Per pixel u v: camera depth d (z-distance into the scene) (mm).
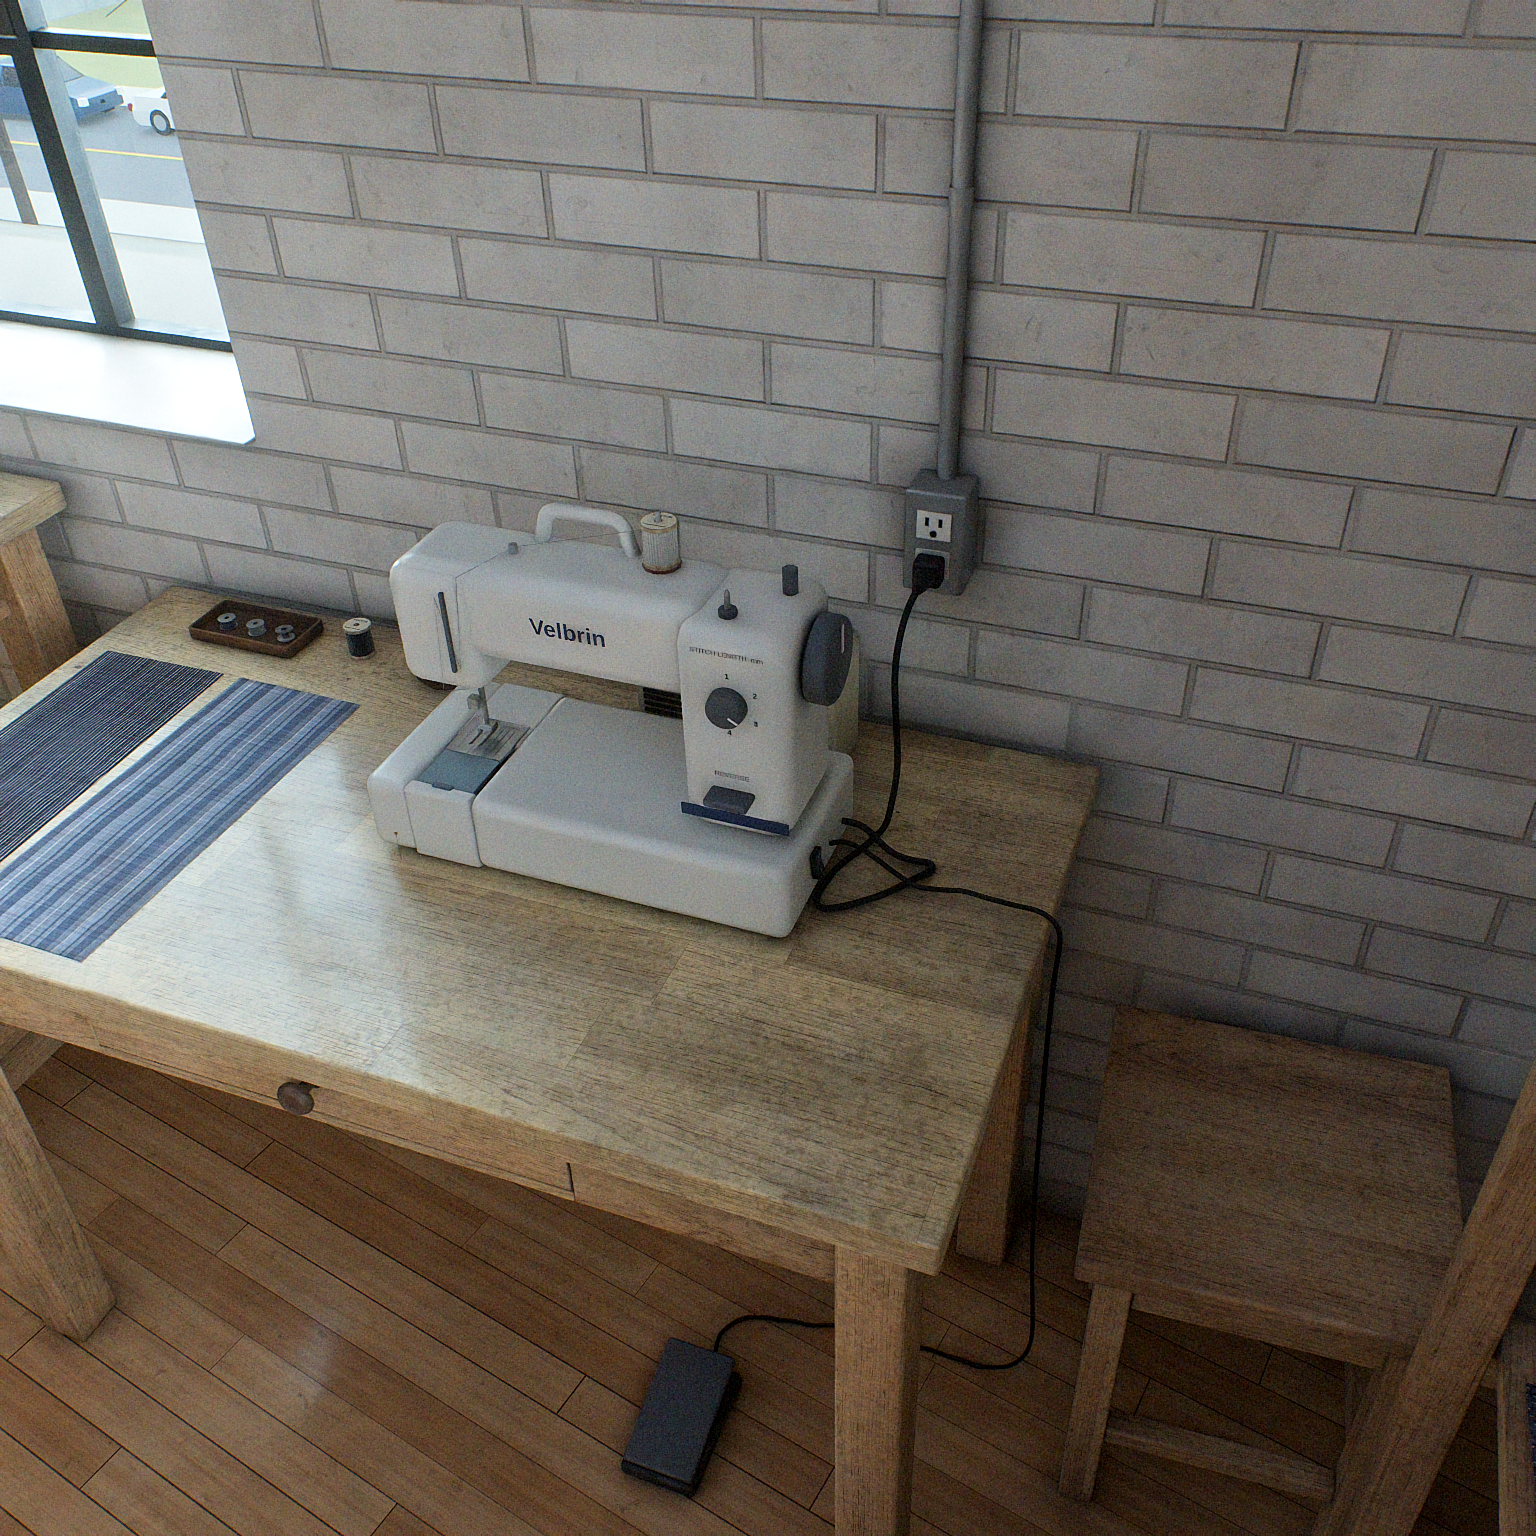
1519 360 1143
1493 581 1248
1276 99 1100
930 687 1518
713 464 1458
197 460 1707
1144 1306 1410
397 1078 1176
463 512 1609
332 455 1629
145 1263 1908
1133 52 1116
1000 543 1394
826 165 1248
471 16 1286
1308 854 1470
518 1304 1845
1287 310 1182
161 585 1853
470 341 1478
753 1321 1817
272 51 1374
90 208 1828
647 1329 1812
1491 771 1348
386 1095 1185
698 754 1233
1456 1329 1182
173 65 1421
